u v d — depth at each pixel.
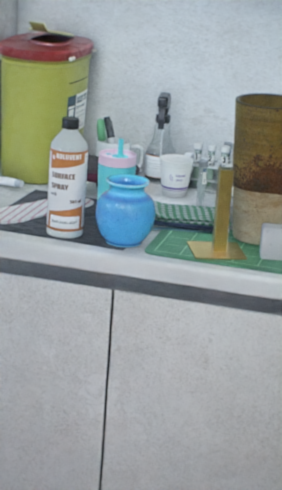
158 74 3.196
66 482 2.876
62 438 2.850
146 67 3.199
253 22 3.108
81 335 2.775
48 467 2.877
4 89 3.068
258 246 2.776
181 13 3.144
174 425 2.777
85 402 2.814
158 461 2.808
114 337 2.758
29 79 3.025
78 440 2.842
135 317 2.734
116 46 3.203
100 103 3.251
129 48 3.197
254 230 2.768
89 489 2.866
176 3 3.140
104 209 2.693
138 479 2.831
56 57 3.007
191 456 2.786
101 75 3.232
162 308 2.714
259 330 2.675
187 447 2.783
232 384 2.721
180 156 3.108
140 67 3.203
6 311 2.803
